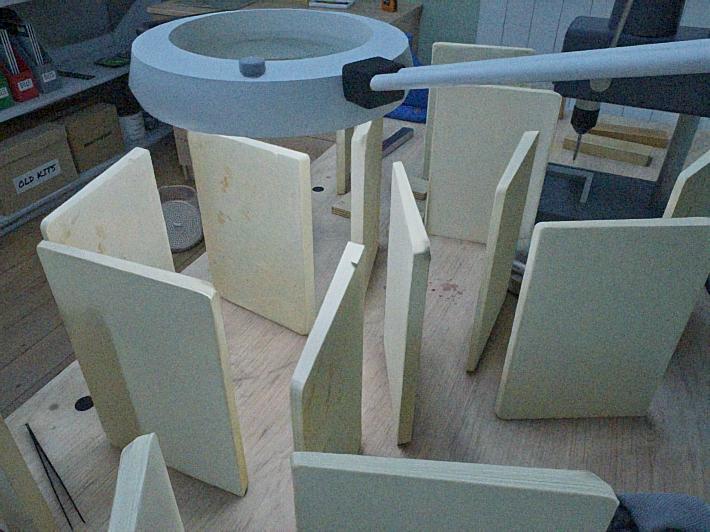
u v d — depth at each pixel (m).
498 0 2.212
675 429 0.535
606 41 0.702
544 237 0.425
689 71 0.183
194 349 0.388
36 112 2.758
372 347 0.620
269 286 0.623
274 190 0.545
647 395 0.530
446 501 0.258
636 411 0.543
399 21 2.308
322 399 0.340
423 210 0.858
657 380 0.519
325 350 0.328
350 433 0.459
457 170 0.739
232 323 0.649
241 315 0.660
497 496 0.252
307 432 0.316
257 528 0.453
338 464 0.255
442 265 0.744
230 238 0.620
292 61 0.317
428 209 0.784
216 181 0.586
